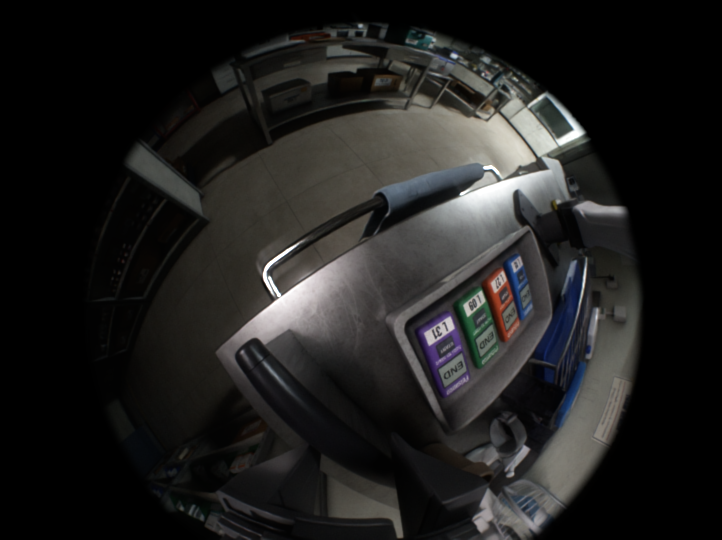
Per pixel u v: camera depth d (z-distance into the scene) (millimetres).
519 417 210
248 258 941
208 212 851
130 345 604
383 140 1015
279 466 52
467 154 1137
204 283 891
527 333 187
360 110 960
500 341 196
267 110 651
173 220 572
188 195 588
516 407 173
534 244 157
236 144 814
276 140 885
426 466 56
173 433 797
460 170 217
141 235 326
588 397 139
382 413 178
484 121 1198
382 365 175
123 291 367
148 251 503
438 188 223
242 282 943
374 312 171
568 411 139
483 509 101
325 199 991
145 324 746
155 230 575
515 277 177
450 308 180
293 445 165
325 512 349
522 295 181
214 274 903
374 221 363
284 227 965
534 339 166
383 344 174
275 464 52
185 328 870
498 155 1219
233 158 834
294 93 529
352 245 1032
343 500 410
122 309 412
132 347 652
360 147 995
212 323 916
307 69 727
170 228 593
